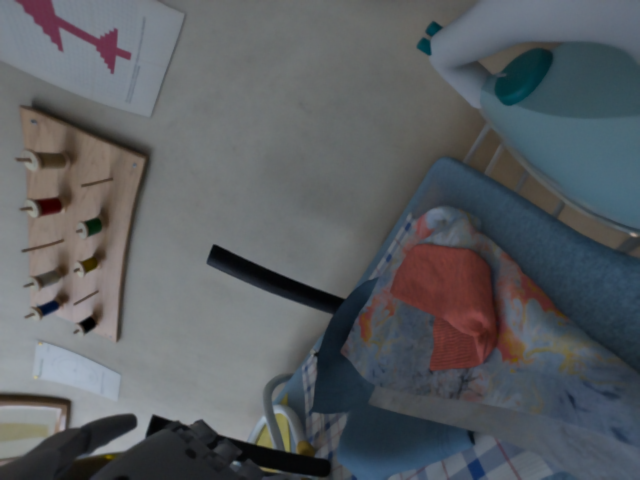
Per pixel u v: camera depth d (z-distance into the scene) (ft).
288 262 1.532
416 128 1.268
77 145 1.122
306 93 1.181
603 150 0.335
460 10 1.011
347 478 0.810
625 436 0.304
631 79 0.329
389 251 1.266
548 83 0.443
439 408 0.631
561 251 0.510
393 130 1.270
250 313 1.662
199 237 1.443
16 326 1.654
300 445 1.072
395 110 1.229
